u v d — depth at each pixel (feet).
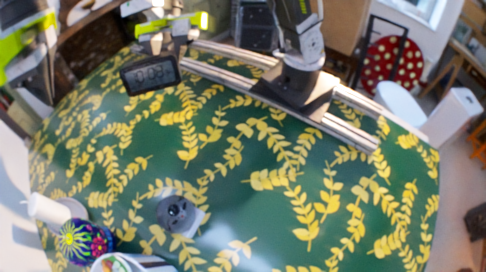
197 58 1.957
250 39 5.846
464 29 1.941
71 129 1.501
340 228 0.876
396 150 1.120
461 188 2.701
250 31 5.740
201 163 1.185
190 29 0.959
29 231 0.669
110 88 1.834
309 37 0.903
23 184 0.956
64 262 0.699
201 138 1.301
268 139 1.261
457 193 2.673
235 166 1.160
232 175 1.125
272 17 5.289
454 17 1.971
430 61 3.391
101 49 4.579
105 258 0.536
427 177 0.944
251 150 1.220
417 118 2.637
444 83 4.201
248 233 0.917
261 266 0.805
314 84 1.280
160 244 0.883
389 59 3.776
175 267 0.806
